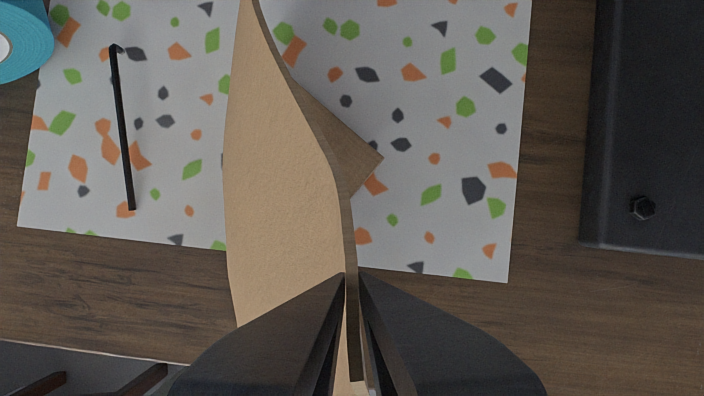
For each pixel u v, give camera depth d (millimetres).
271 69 203
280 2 358
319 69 353
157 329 349
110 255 354
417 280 342
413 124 347
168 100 358
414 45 350
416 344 84
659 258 334
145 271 352
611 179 304
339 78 352
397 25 352
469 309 338
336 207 165
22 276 357
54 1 367
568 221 338
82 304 353
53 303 355
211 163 353
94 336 351
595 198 314
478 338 85
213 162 353
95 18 365
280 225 219
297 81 353
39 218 358
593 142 325
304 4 357
